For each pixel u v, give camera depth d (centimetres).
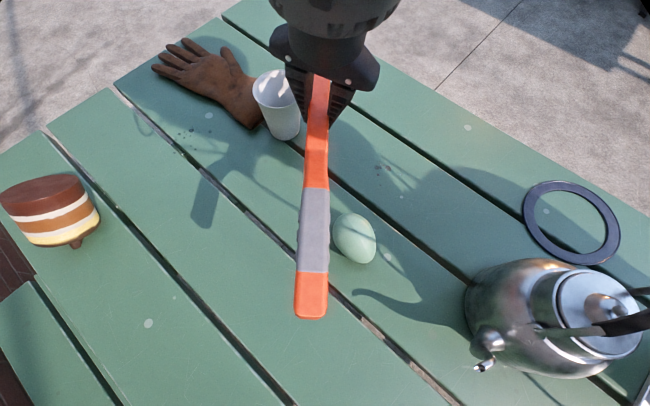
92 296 40.1
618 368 36.3
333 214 44.8
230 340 38.9
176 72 53.8
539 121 140.8
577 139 136.5
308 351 37.2
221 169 48.0
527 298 30.0
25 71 155.9
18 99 148.2
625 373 36.1
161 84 55.6
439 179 47.1
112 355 37.2
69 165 48.5
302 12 15.4
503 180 46.9
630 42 162.2
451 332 38.0
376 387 35.6
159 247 42.8
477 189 47.0
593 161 131.7
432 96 54.0
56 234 37.3
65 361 62.7
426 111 52.6
